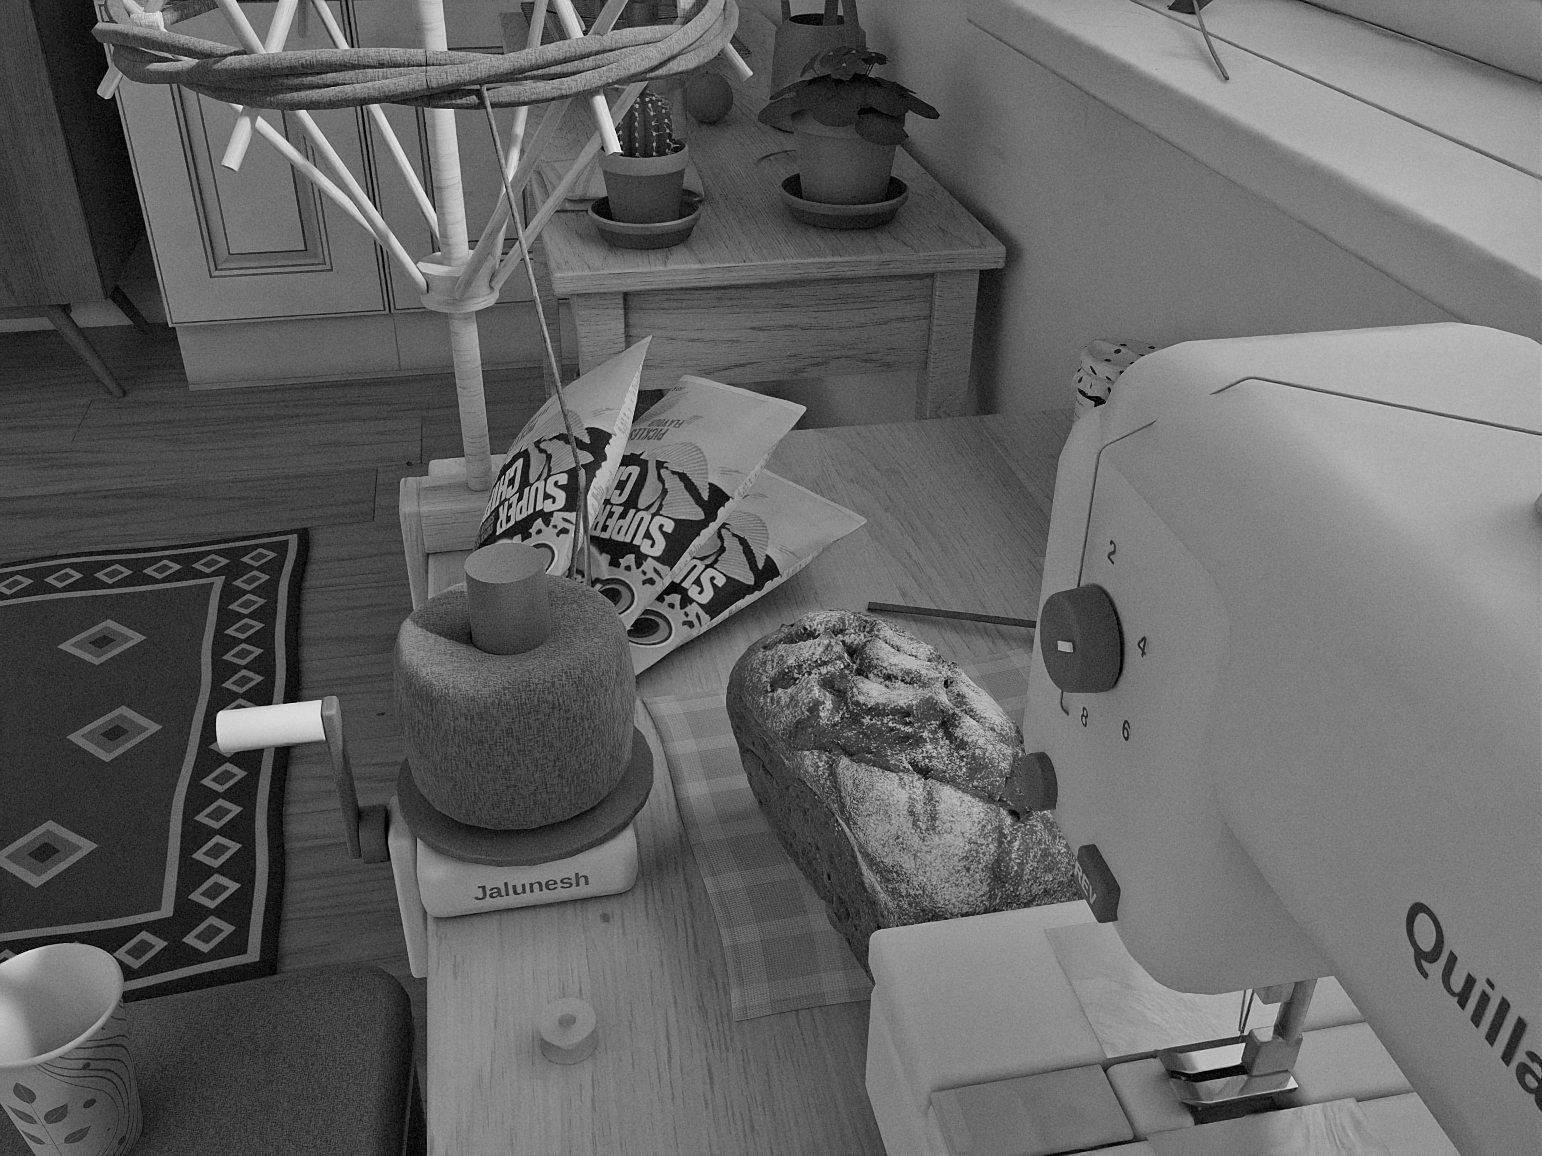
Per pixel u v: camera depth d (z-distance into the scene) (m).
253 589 2.091
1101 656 0.302
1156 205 0.954
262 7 2.331
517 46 1.819
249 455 2.480
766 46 1.837
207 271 2.538
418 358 2.768
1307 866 0.247
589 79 0.559
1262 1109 0.402
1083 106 1.052
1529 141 0.650
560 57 0.549
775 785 0.547
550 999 0.514
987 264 1.176
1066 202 1.100
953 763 0.480
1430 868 0.212
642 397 2.232
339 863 1.617
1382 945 0.227
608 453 0.665
